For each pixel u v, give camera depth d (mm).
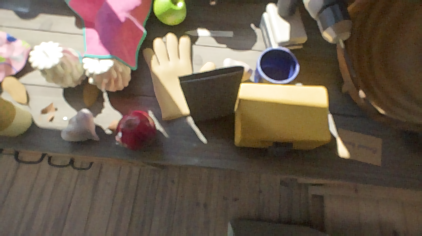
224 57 550
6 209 1273
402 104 456
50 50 450
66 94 517
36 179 1320
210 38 566
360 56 519
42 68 439
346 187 935
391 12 538
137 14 515
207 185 1323
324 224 1227
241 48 559
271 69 532
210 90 357
